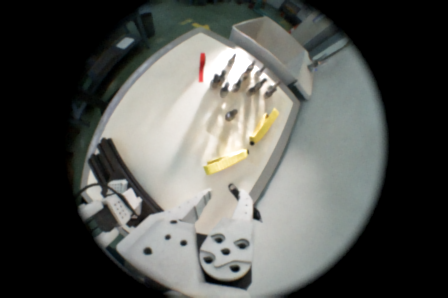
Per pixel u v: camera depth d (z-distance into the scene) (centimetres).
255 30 42.7
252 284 10.0
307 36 76.0
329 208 12.1
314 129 27.8
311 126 29.8
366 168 8.1
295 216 18.0
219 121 27.5
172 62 23.9
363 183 7.6
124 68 76.2
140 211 16.6
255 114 30.6
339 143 17.0
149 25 61.5
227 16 121.1
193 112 25.8
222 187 27.3
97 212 5.0
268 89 31.9
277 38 46.2
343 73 19.6
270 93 28.9
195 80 25.9
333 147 18.4
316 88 34.9
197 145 25.9
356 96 13.7
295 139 34.6
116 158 17.9
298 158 28.7
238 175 28.7
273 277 9.2
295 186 23.8
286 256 11.9
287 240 15.0
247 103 30.0
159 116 23.3
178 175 24.3
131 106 20.7
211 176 26.6
